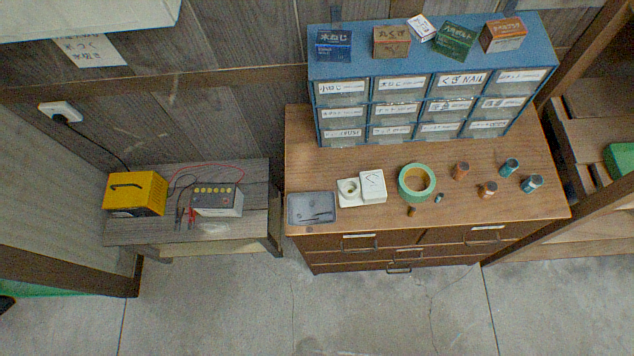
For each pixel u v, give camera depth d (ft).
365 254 3.993
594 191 2.954
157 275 5.501
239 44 2.802
